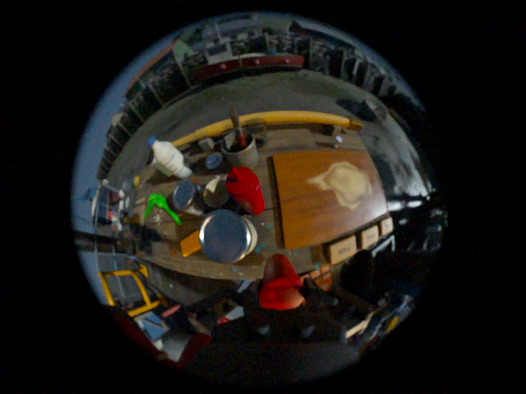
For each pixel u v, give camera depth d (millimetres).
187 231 343
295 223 302
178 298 907
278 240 308
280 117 340
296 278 104
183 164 347
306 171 340
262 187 355
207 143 381
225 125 349
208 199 285
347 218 284
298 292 93
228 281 981
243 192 167
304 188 326
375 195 284
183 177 385
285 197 325
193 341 82
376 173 319
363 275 1250
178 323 716
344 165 332
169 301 875
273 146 395
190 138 362
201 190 314
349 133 392
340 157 342
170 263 314
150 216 385
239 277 288
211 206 261
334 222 288
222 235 210
